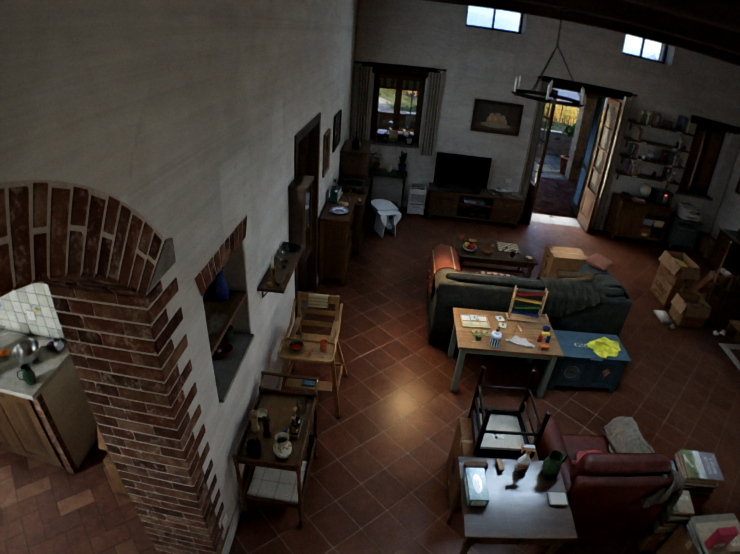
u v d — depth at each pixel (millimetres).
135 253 1491
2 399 2717
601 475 2566
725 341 5365
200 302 2132
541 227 8288
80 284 1539
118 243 1371
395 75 7681
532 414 4135
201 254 2089
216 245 2272
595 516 2663
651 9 3764
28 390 2659
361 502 3231
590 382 4378
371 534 3002
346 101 6984
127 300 1599
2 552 2423
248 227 2780
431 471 3522
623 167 7758
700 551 2385
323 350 3551
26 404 2695
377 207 7245
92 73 1108
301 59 3614
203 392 2256
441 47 7122
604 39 6771
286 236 3873
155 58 1428
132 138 1379
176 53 1569
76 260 1160
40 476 3010
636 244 8030
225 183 2298
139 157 1441
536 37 6893
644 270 7072
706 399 4356
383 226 7230
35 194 961
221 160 2201
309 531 2984
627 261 7323
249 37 2323
